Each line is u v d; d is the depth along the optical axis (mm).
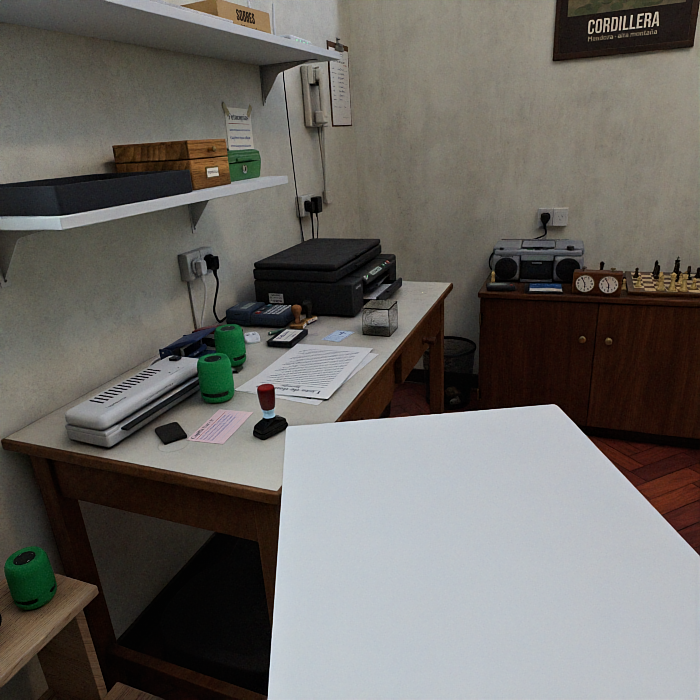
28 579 956
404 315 1644
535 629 431
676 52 2090
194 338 1328
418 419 757
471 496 591
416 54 2420
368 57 2496
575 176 2360
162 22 1110
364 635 435
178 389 1167
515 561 499
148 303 1439
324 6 2234
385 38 2443
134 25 1121
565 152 2342
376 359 1336
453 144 2493
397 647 423
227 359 1151
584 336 2181
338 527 557
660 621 431
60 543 1172
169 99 1451
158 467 943
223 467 930
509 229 2533
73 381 1239
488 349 2344
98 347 1297
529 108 2334
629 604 448
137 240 1385
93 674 1066
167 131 1453
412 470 643
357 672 405
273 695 393
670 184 2245
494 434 708
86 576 1207
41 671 1221
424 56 2411
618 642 416
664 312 2046
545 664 402
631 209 2326
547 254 2292
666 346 2084
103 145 1264
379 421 758
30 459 1154
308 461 675
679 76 2112
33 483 1165
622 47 2131
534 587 470
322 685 398
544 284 2279
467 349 2732
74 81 1179
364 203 2740
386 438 715
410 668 406
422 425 741
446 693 386
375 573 496
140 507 1047
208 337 1497
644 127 2209
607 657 405
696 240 2280
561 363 2251
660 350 2097
